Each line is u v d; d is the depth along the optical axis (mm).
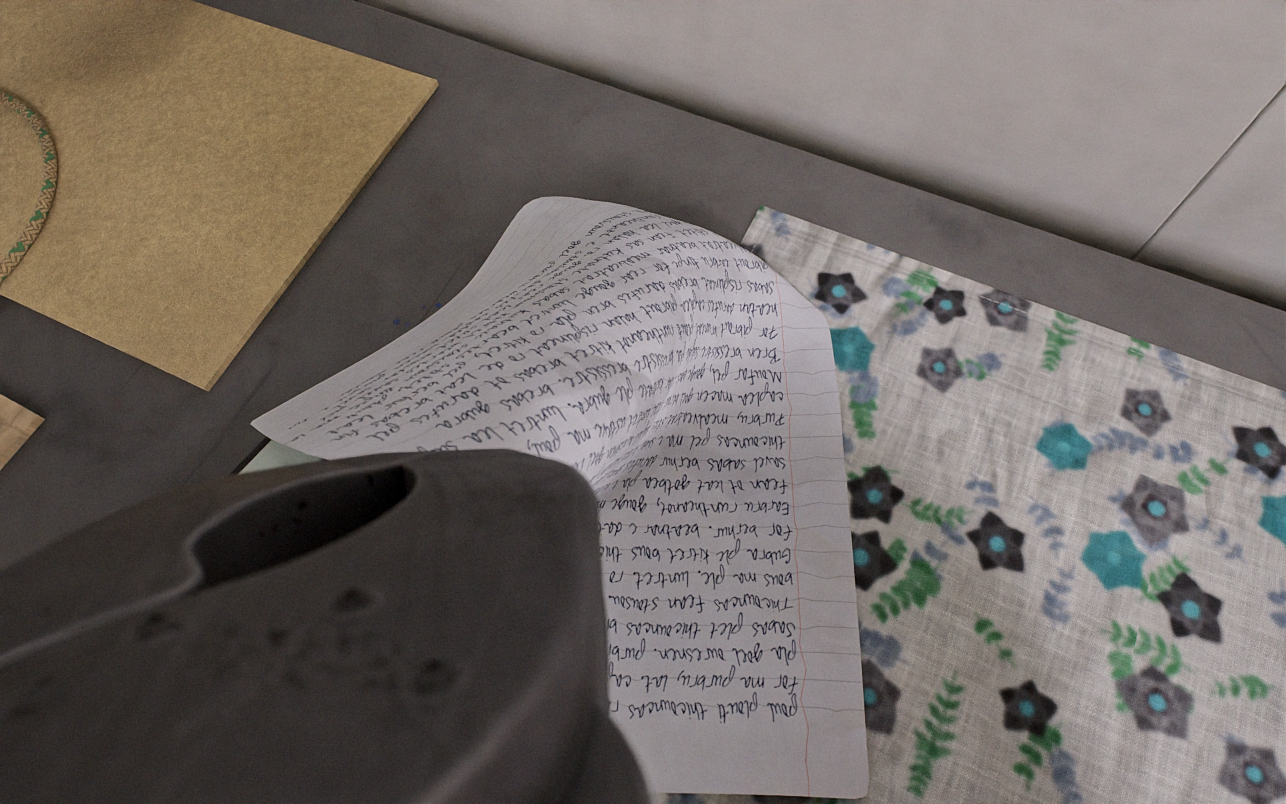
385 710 55
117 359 325
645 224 292
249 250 341
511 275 303
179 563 80
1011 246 326
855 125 407
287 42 397
